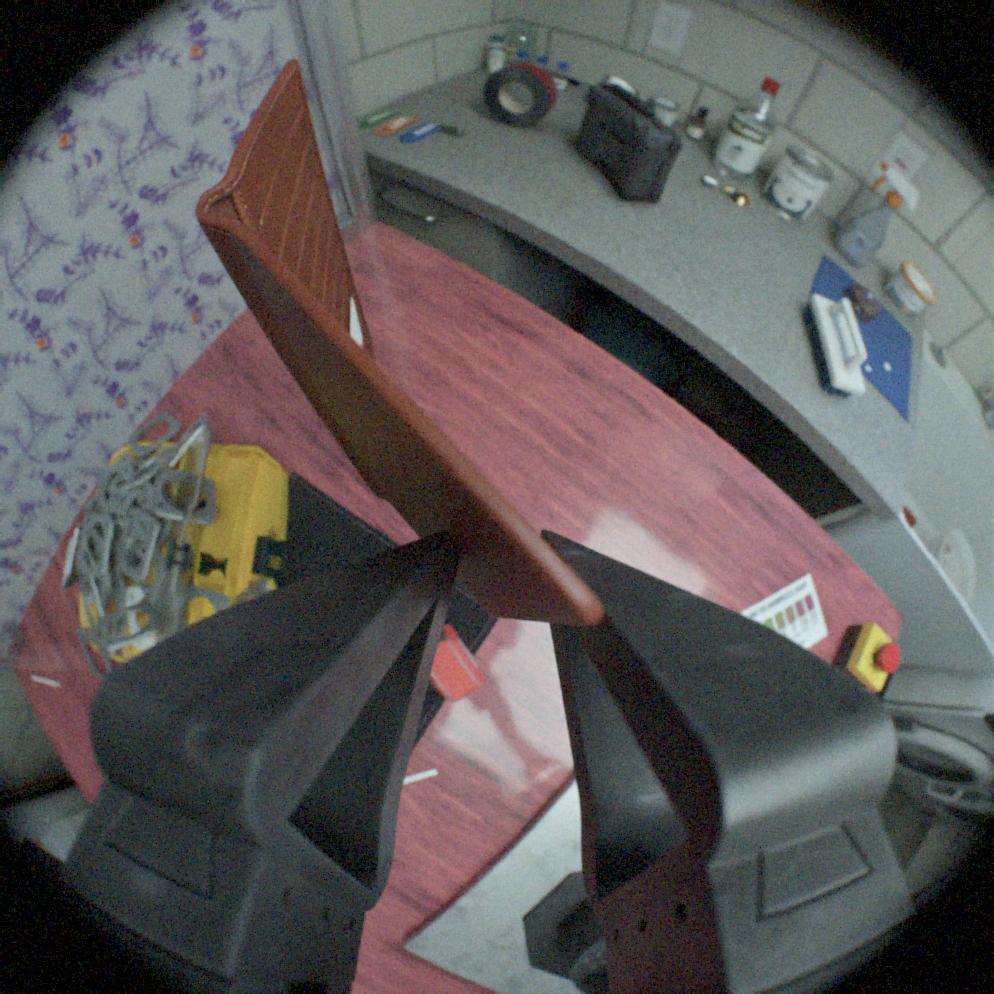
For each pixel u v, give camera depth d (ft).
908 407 1.613
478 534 0.194
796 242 1.887
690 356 3.666
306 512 1.529
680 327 1.692
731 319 1.646
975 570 2.073
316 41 0.891
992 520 2.050
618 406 1.715
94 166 0.696
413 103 2.114
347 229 1.853
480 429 1.658
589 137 1.768
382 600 0.175
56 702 1.199
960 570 2.078
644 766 0.183
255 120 0.216
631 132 1.501
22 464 1.055
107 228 0.907
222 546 1.468
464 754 1.329
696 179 1.972
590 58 2.161
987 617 1.737
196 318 1.566
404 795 1.272
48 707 1.182
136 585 1.361
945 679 1.953
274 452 1.599
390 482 0.403
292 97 0.280
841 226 2.057
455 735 1.347
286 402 1.661
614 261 1.694
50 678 1.228
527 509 1.580
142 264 1.144
